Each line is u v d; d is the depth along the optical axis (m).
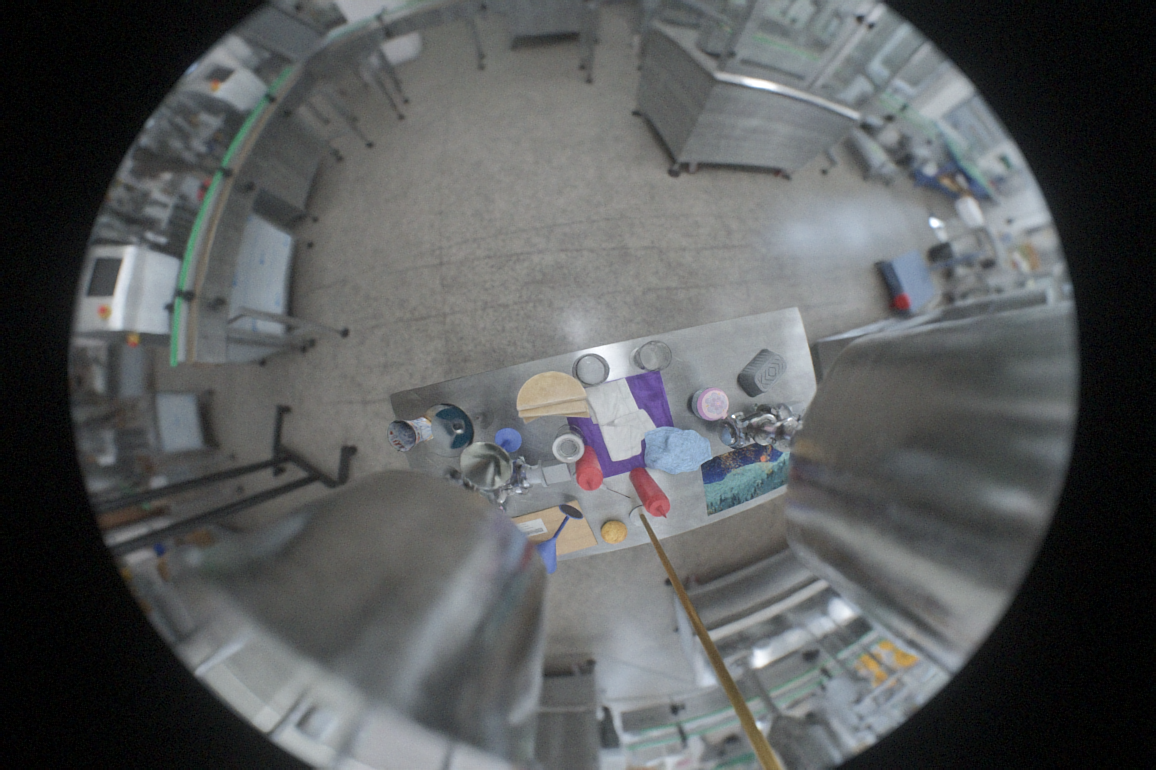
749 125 0.916
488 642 0.101
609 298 1.358
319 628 0.052
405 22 0.615
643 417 0.613
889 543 0.098
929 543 0.067
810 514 0.189
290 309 1.349
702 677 0.758
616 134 1.410
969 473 0.058
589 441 0.614
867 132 1.467
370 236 1.370
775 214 1.393
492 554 0.176
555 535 0.554
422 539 0.147
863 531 0.124
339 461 1.202
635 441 0.606
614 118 1.419
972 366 0.076
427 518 0.171
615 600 1.284
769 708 0.361
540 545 0.548
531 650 0.124
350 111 1.309
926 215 1.448
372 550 0.115
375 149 1.407
